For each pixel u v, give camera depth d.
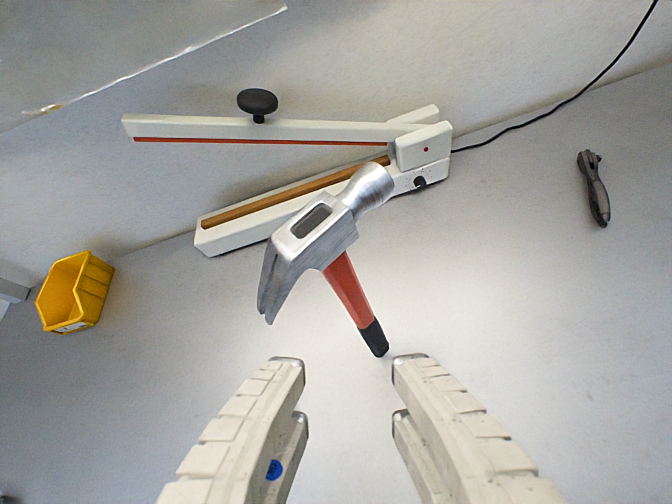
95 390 0.539
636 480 0.299
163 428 0.465
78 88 0.451
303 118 0.561
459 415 0.099
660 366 0.341
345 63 0.495
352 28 0.456
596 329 0.377
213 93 0.494
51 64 0.421
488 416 0.097
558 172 0.515
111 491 0.436
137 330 0.588
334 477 0.370
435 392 0.111
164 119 0.410
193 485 0.076
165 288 0.629
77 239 0.702
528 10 0.483
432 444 0.099
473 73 0.553
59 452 0.493
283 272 0.164
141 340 0.572
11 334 0.687
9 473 0.498
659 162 0.474
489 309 0.426
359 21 0.450
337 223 0.166
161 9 0.396
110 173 0.578
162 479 0.425
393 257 0.515
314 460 0.386
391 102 0.569
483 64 0.542
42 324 0.676
